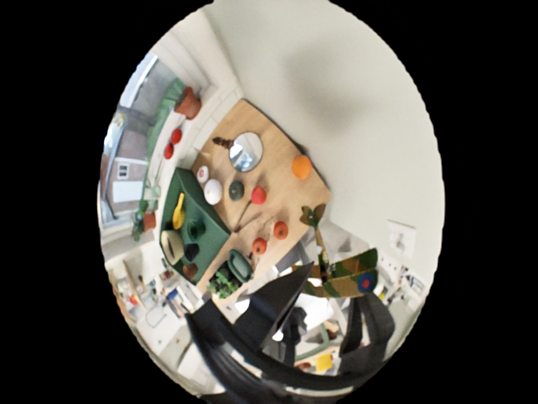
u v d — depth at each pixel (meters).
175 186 0.363
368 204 0.210
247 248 0.438
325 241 1.311
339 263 0.081
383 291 1.177
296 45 0.066
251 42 0.089
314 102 0.170
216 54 0.115
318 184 0.399
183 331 0.747
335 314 1.386
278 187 0.412
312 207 0.407
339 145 0.204
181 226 0.463
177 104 0.163
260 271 0.442
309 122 0.244
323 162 0.335
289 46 0.074
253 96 0.352
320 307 0.396
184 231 0.463
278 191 0.413
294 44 0.066
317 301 0.394
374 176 0.141
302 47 0.065
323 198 0.401
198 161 0.433
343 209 0.409
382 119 0.055
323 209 0.094
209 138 0.421
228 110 0.397
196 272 0.448
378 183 0.137
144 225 0.232
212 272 0.468
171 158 0.288
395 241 0.113
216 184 0.376
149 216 0.270
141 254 0.204
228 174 0.424
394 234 0.115
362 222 0.291
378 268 1.024
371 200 0.189
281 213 0.418
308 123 0.251
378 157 0.106
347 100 0.097
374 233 0.230
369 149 0.120
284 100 0.247
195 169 0.437
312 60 0.080
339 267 0.080
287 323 0.340
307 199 0.407
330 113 0.157
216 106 0.321
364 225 0.284
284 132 0.431
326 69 0.079
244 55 0.141
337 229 1.286
